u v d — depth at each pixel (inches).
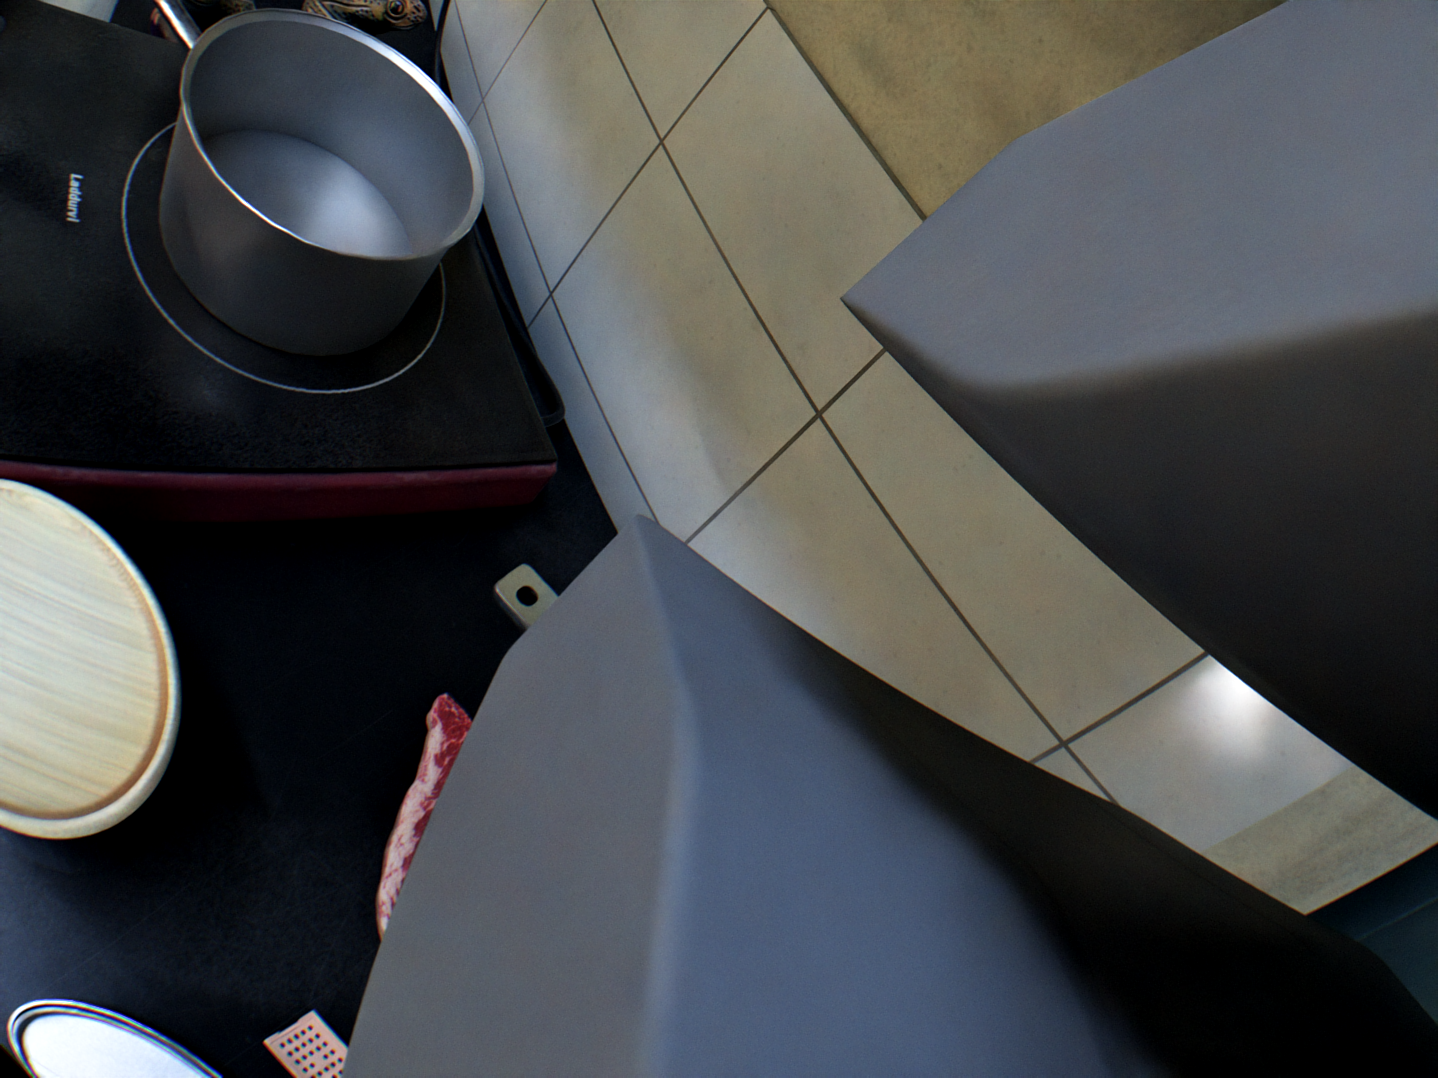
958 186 16.20
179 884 4.19
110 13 13.73
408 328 14.59
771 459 16.10
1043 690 12.70
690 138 19.04
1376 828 10.09
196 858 4.78
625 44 20.95
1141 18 15.44
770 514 15.82
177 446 8.38
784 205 17.37
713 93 19.03
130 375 8.33
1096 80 15.52
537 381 19.32
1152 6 15.40
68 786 2.68
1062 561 13.22
